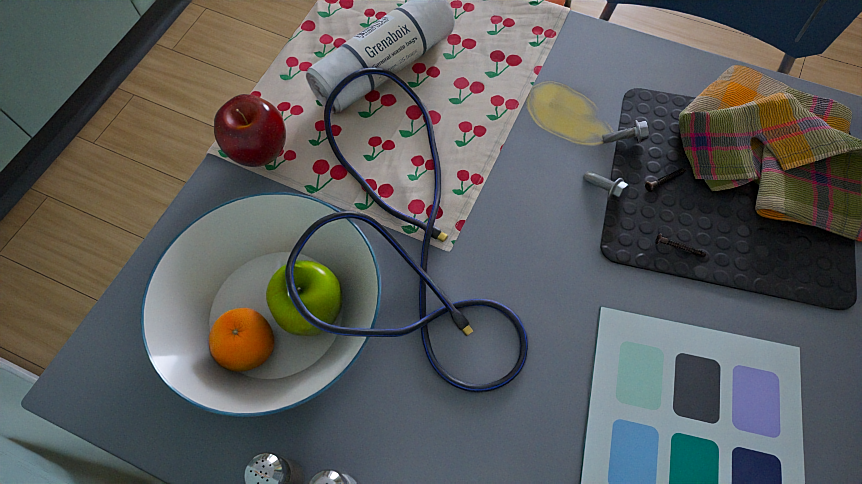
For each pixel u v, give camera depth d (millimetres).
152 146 1654
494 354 638
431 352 632
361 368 634
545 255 685
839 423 603
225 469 595
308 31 831
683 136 725
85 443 836
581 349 638
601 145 747
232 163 746
